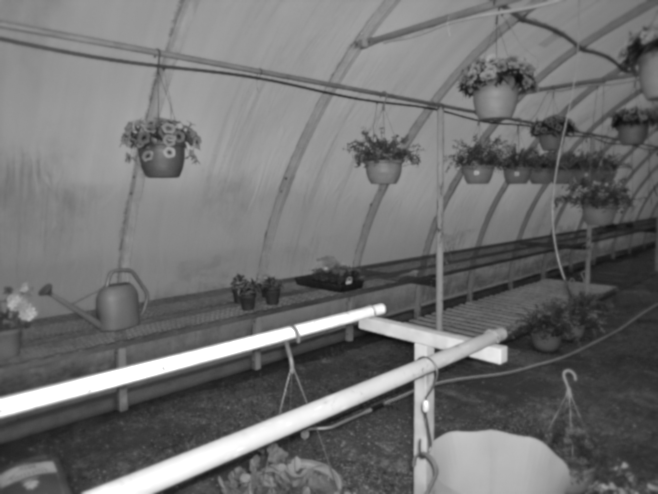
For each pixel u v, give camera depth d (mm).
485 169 4680
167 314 3176
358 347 5162
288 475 1341
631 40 2070
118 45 2423
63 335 2757
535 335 4817
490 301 6704
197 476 2838
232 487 1358
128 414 3656
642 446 3085
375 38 3199
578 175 6664
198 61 2722
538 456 1764
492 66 2477
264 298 3627
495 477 1851
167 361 1057
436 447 1827
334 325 1391
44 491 2562
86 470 2917
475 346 1146
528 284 7879
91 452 3122
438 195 4380
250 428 739
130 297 2839
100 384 959
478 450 1882
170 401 3884
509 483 1825
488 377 4279
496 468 1854
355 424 3454
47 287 2528
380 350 5057
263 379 4317
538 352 4910
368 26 3225
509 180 5316
